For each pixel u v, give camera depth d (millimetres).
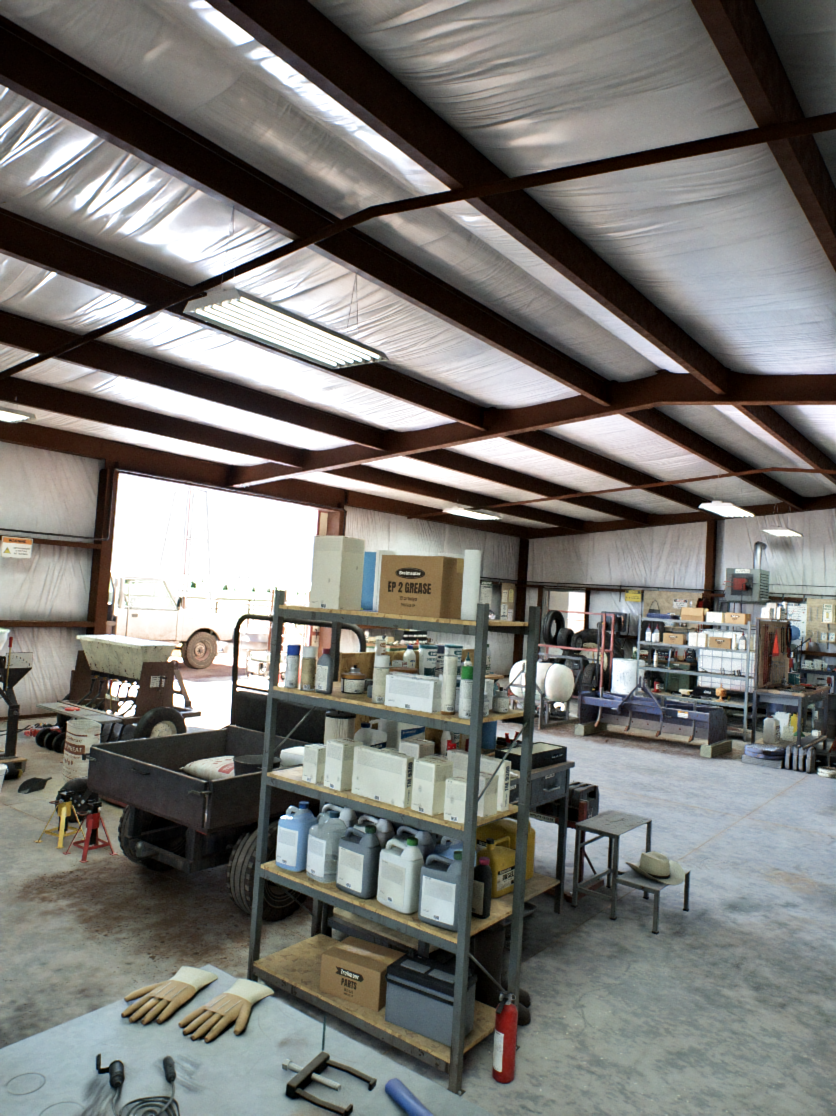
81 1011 3362
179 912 4421
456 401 8881
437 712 3202
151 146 4052
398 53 3370
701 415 9603
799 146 3423
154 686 8026
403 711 3239
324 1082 1577
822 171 3798
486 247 5458
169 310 5831
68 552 10232
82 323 6492
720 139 3299
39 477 9896
